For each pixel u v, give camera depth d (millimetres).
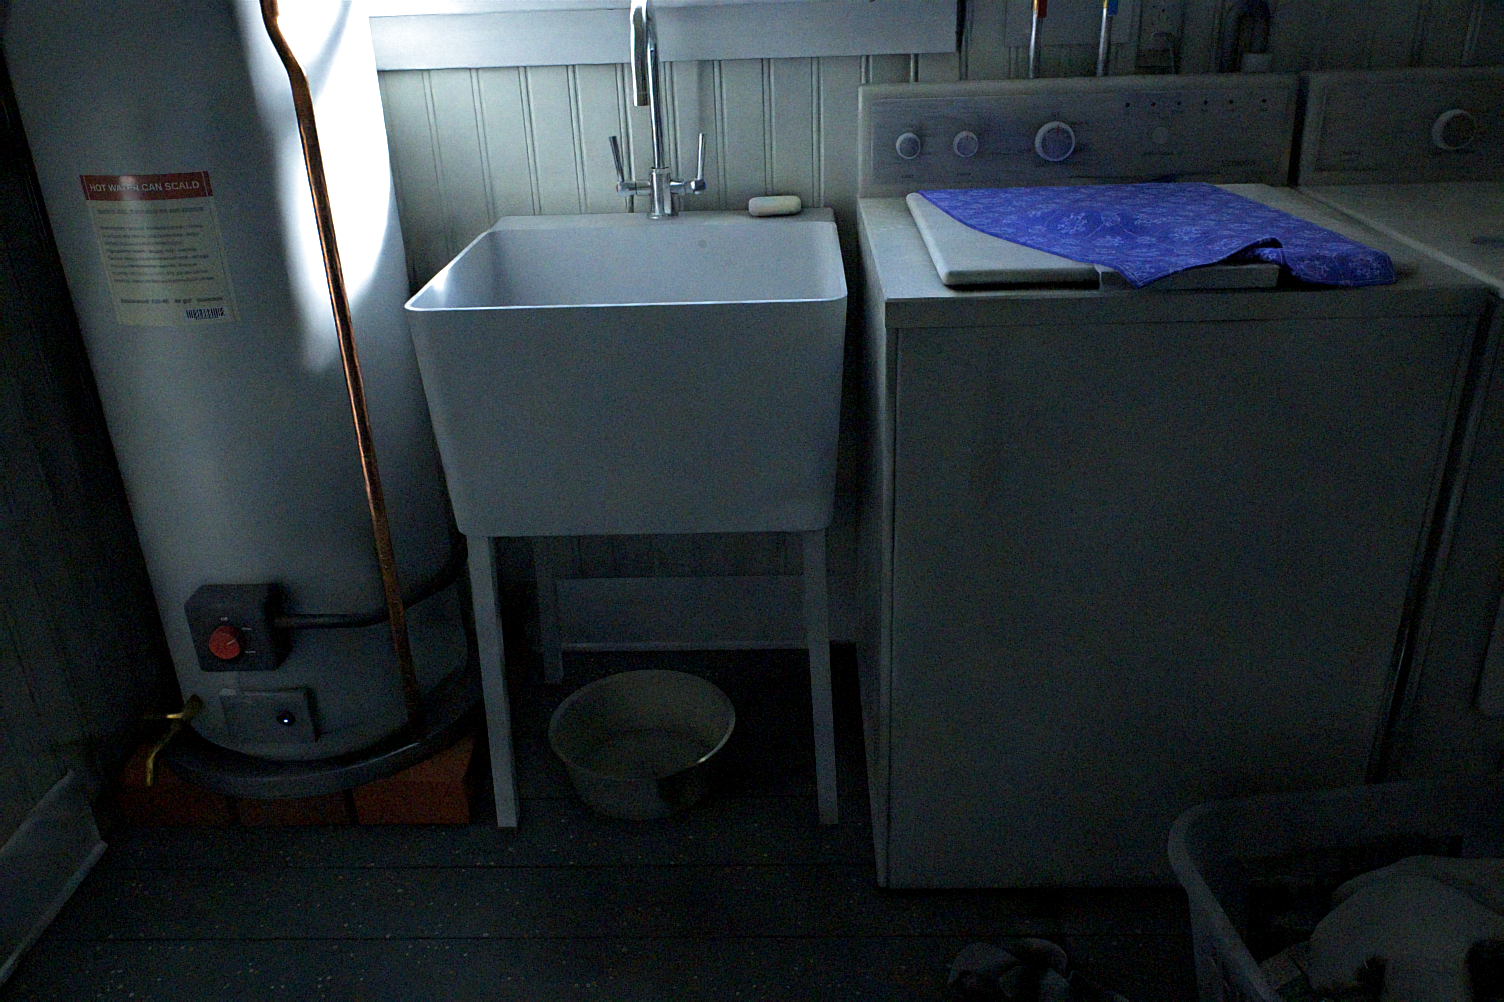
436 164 2047
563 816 1966
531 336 1546
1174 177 1898
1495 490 1473
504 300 2005
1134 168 1899
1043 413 1434
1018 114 1869
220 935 1748
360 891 1822
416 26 1940
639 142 2023
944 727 1628
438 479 2013
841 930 1718
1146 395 1421
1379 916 1396
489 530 1685
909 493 1483
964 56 1952
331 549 1801
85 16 1454
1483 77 1839
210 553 1764
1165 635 1558
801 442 1609
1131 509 1484
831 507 1676
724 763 2079
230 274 1600
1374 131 1866
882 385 1459
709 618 2396
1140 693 1597
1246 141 1877
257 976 1675
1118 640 1563
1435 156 1879
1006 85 1866
